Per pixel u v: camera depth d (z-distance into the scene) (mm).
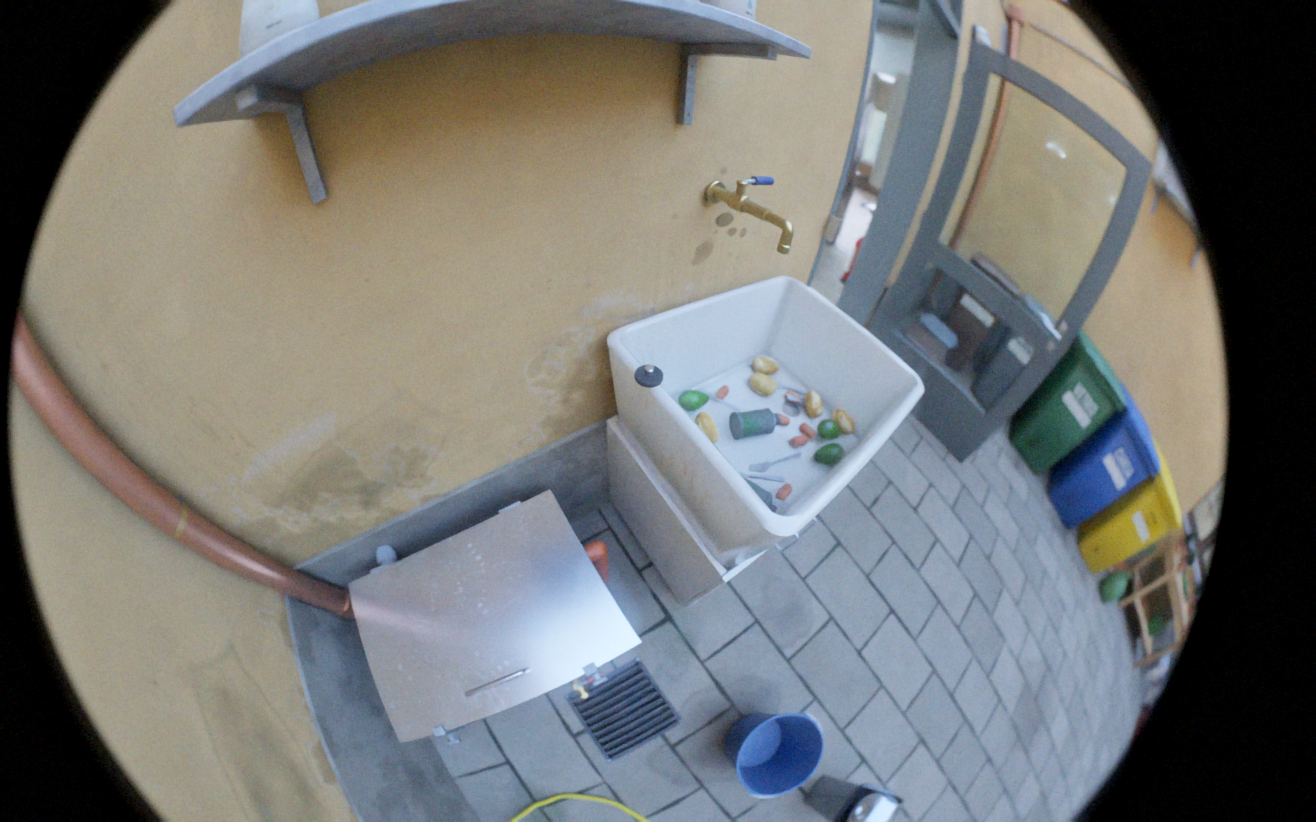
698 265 737
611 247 590
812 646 995
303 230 283
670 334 780
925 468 1450
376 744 516
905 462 1481
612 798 679
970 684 695
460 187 379
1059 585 785
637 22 221
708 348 896
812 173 678
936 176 1024
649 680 970
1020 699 491
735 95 441
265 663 372
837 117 557
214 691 182
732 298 811
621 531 1319
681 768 751
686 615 1112
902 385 688
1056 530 1024
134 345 143
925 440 1566
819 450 809
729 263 784
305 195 255
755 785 580
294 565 638
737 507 505
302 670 468
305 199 259
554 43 276
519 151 383
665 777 731
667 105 418
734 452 851
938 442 1555
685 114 424
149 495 201
